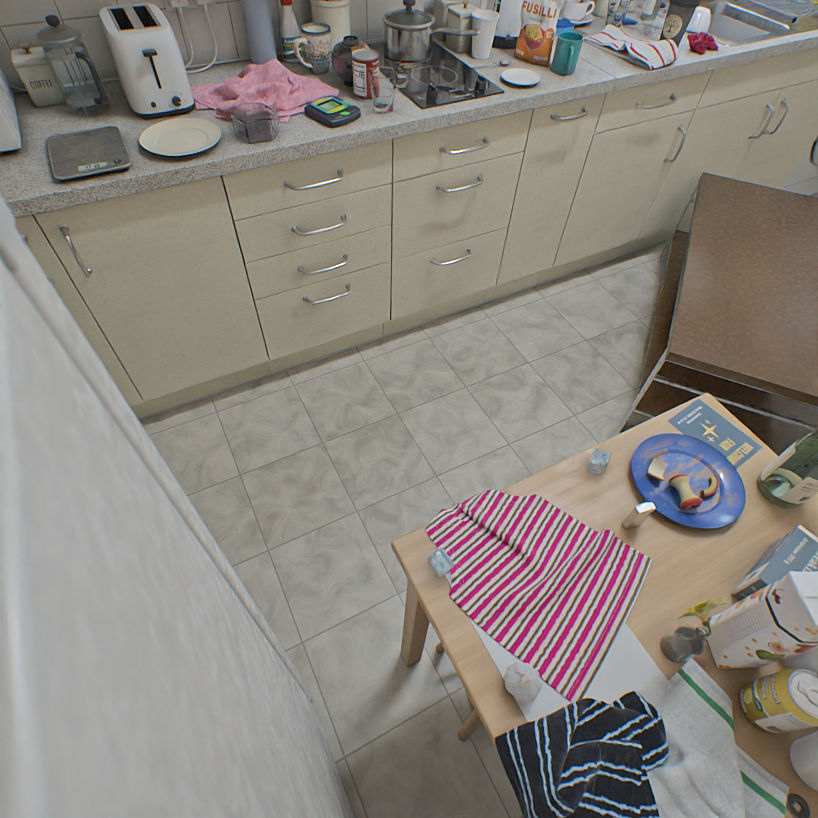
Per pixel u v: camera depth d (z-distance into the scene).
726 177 2.256
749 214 2.085
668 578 0.854
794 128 2.396
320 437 1.905
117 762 0.164
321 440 1.897
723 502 0.931
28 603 0.149
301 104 1.463
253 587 1.568
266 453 1.856
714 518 0.908
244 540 1.657
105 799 0.149
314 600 1.550
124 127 1.390
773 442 1.755
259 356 1.883
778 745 0.717
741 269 1.866
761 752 0.712
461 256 1.991
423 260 1.914
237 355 1.831
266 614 1.522
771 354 1.610
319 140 1.387
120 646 0.203
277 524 1.693
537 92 1.609
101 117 1.419
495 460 1.868
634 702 0.731
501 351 2.198
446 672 1.443
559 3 1.600
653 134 1.995
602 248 2.380
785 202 2.147
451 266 2.006
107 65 1.543
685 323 1.684
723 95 2.018
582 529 0.899
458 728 1.364
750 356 1.602
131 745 0.179
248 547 1.643
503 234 2.011
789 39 1.961
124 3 1.463
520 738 0.693
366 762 1.313
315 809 0.587
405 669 1.445
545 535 0.890
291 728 0.657
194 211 1.394
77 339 0.330
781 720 0.673
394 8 1.787
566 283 2.485
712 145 2.209
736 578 0.858
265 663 0.649
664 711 0.735
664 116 1.953
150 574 0.285
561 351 2.209
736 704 0.746
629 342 2.255
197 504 1.727
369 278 1.856
